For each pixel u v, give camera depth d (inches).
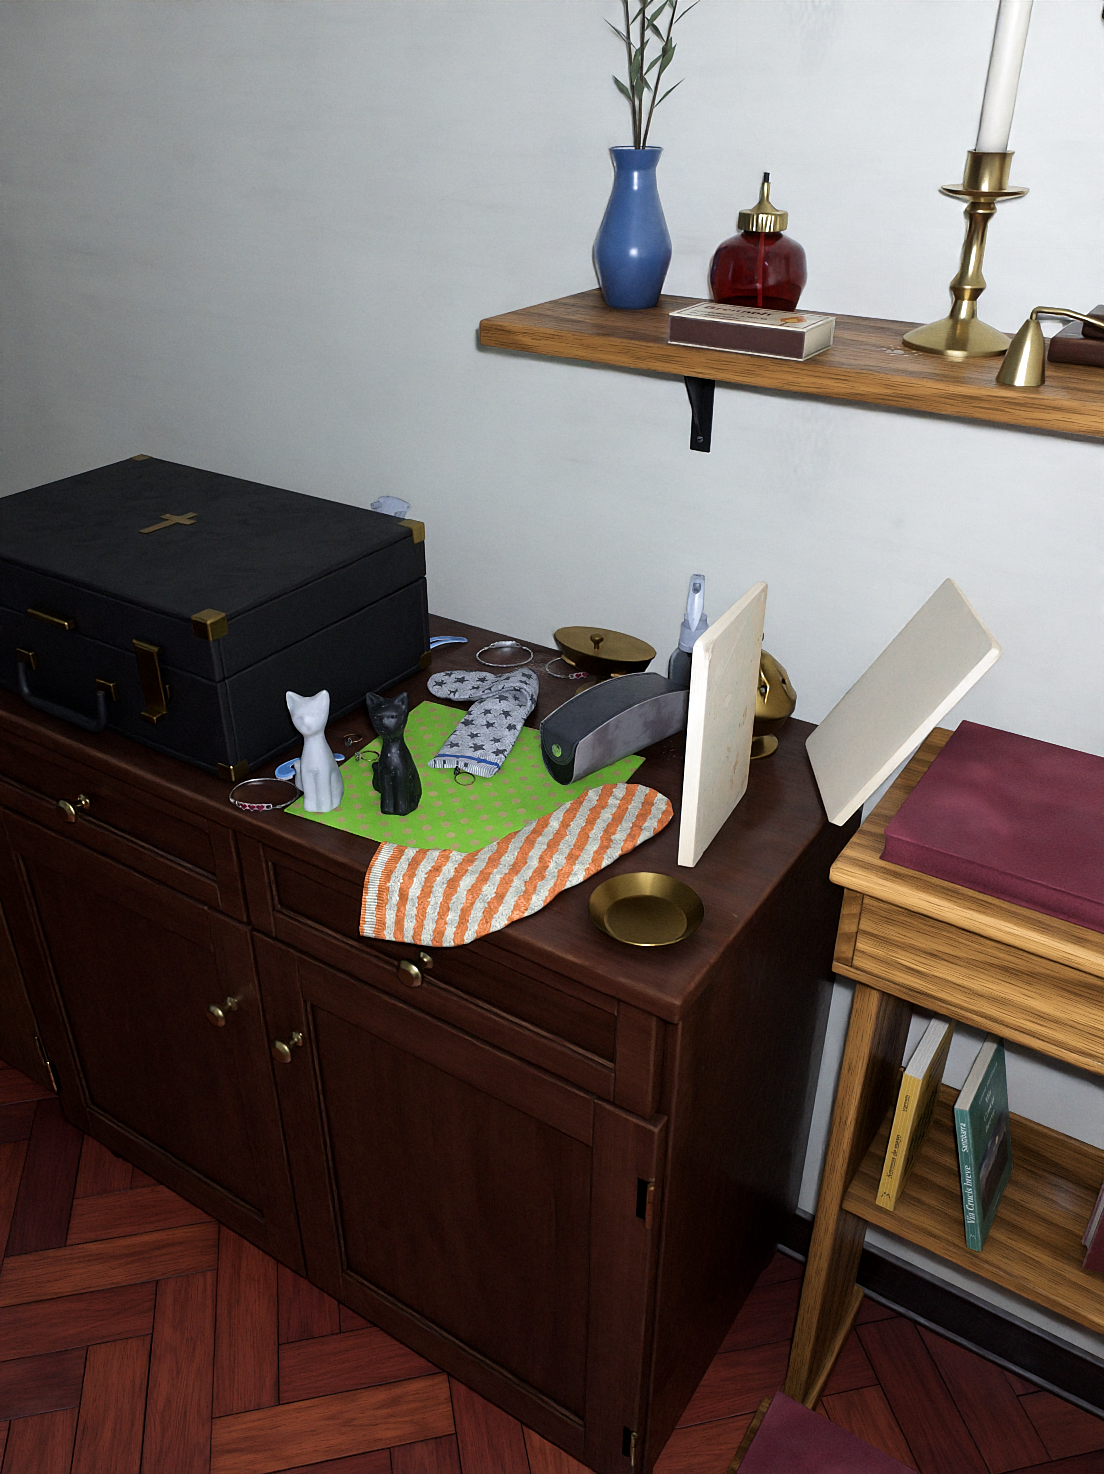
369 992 42.84
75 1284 60.49
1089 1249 42.52
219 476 53.45
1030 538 40.00
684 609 48.95
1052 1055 34.87
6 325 65.62
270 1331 58.31
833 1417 54.75
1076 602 40.07
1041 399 30.58
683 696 44.77
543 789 43.02
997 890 33.83
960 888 34.30
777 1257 62.03
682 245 42.28
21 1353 57.27
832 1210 45.84
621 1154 38.71
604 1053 37.51
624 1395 45.13
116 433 64.39
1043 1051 34.98
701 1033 37.71
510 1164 43.23
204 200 53.74
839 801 41.15
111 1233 63.11
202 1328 58.44
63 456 67.93
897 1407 55.17
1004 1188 45.83
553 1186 42.31
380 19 44.99
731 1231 49.26
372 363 52.44
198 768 44.35
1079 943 32.19
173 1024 53.49
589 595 51.36
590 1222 41.64
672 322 35.56
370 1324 58.66
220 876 45.04
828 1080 55.96
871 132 37.30
